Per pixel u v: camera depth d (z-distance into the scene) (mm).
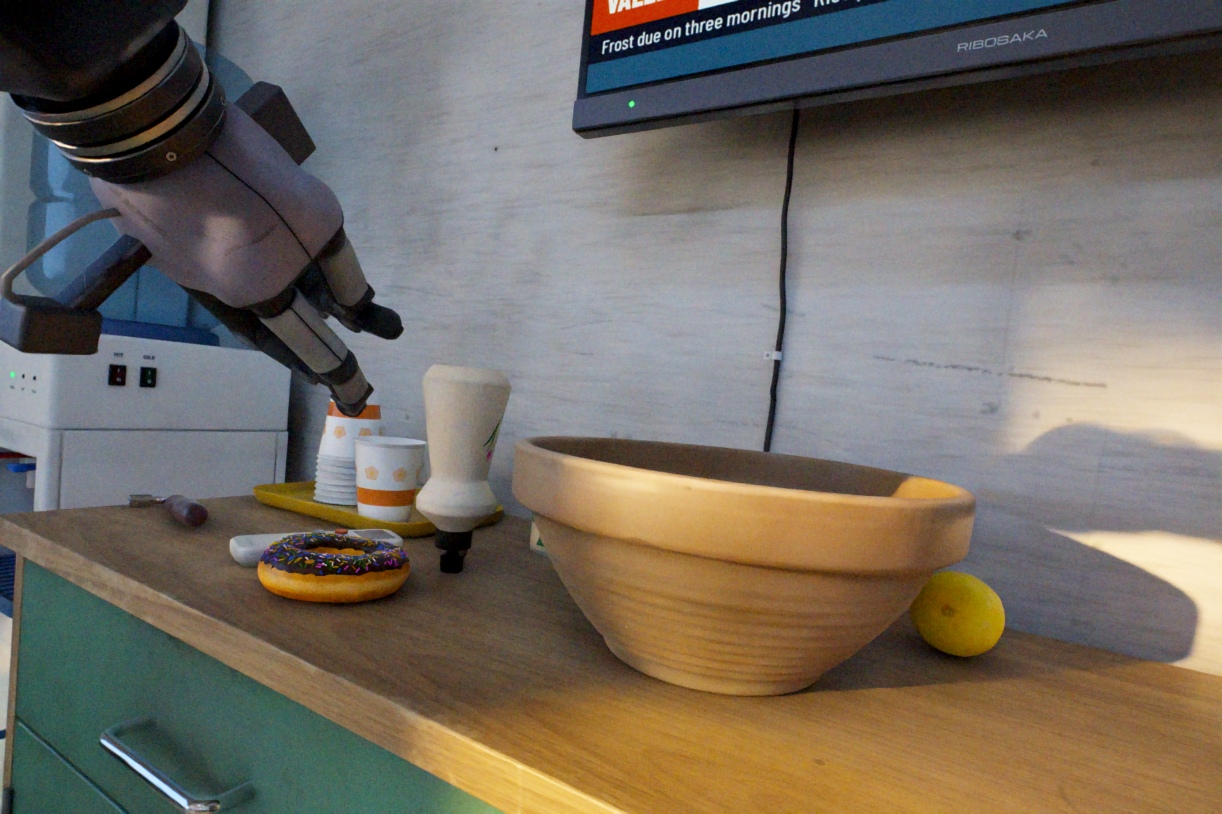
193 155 240
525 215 860
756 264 697
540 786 282
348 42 1052
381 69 1010
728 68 575
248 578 501
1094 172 547
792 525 298
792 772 302
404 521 726
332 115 1070
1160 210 525
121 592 481
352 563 460
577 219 817
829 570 303
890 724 360
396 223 988
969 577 469
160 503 707
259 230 254
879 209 634
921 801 289
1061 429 557
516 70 871
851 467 514
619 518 320
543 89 847
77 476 819
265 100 278
